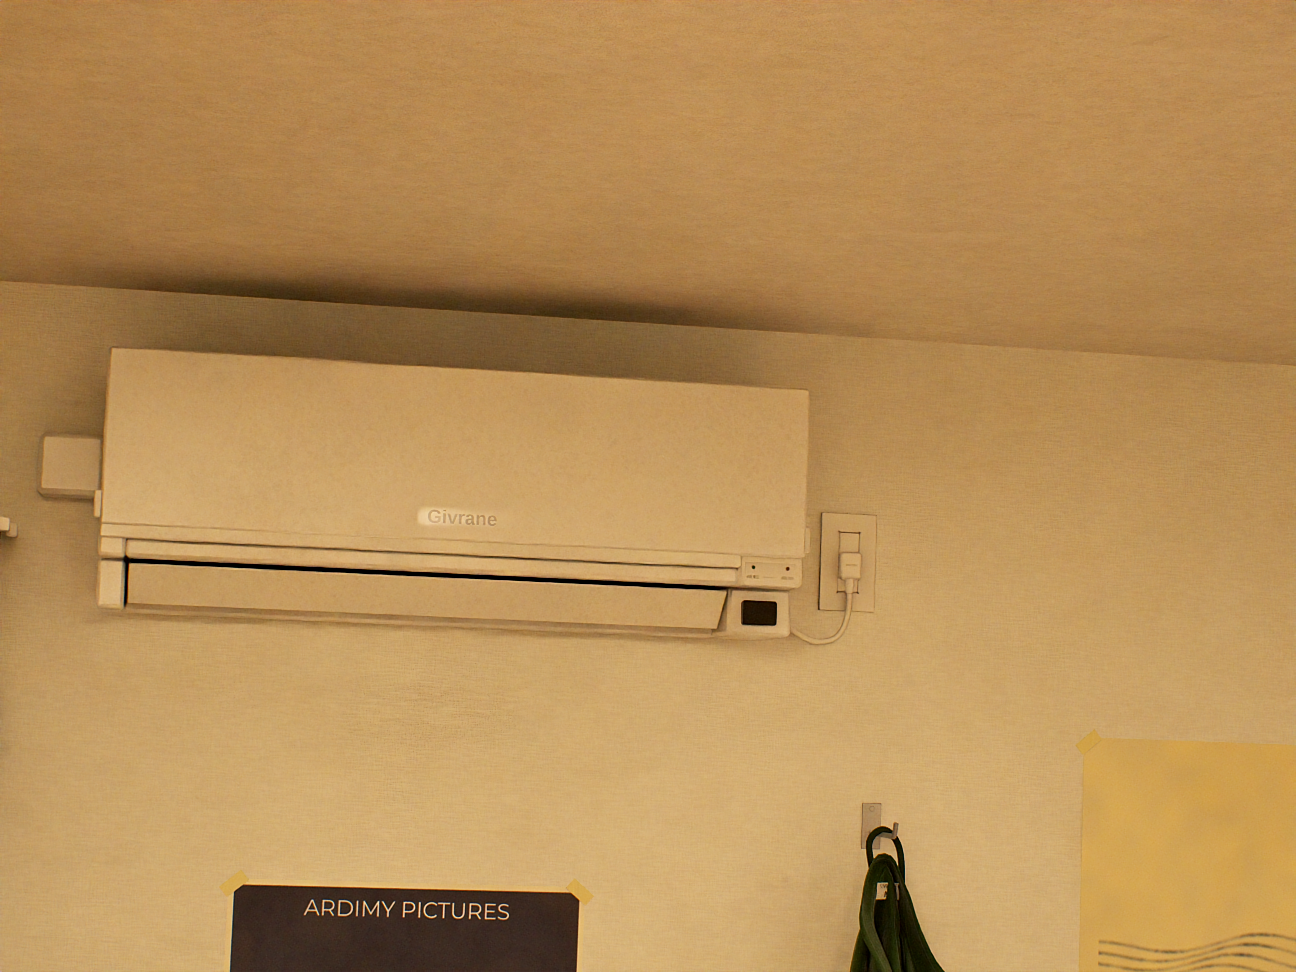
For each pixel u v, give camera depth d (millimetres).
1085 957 3218
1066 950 3216
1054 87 1961
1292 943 3270
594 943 3108
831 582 3192
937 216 2464
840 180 2319
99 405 3052
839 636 3172
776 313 3072
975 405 3252
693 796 3145
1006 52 1866
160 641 3043
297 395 2882
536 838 3106
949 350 3252
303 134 2214
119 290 3067
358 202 2499
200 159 2330
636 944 3117
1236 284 2767
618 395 2950
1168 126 2071
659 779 3139
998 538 3243
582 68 1956
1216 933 3253
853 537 3201
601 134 2173
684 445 2959
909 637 3211
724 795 3152
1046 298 2898
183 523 2848
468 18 1828
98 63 1995
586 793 3121
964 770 3210
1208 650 3282
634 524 2941
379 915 3063
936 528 3229
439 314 3136
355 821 3068
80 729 3018
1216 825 3264
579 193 2418
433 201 2481
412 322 3129
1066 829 3229
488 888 3089
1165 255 2618
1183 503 3292
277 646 3067
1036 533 3253
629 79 1984
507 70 1971
